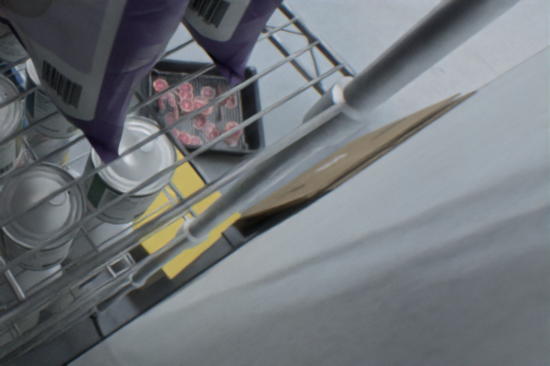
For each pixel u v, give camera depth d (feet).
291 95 1.107
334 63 1.157
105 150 1.034
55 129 2.198
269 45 6.678
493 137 1.408
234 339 1.025
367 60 6.640
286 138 1.065
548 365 0.325
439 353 0.431
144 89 5.981
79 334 5.146
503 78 4.124
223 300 1.779
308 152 1.297
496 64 6.693
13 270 2.348
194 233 2.095
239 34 1.038
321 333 0.695
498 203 0.752
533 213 0.615
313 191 4.298
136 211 1.982
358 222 1.498
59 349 5.082
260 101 5.975
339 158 5.289
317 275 1.114
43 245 0.954
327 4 6.993
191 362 1.080
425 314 0.530
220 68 1.126
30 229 1.724
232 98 6.318
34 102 2.083
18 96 1.080
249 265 2.475
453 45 0.871
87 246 2.514
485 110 2.373
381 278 0.767
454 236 0.734
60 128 2.184
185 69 6.251
